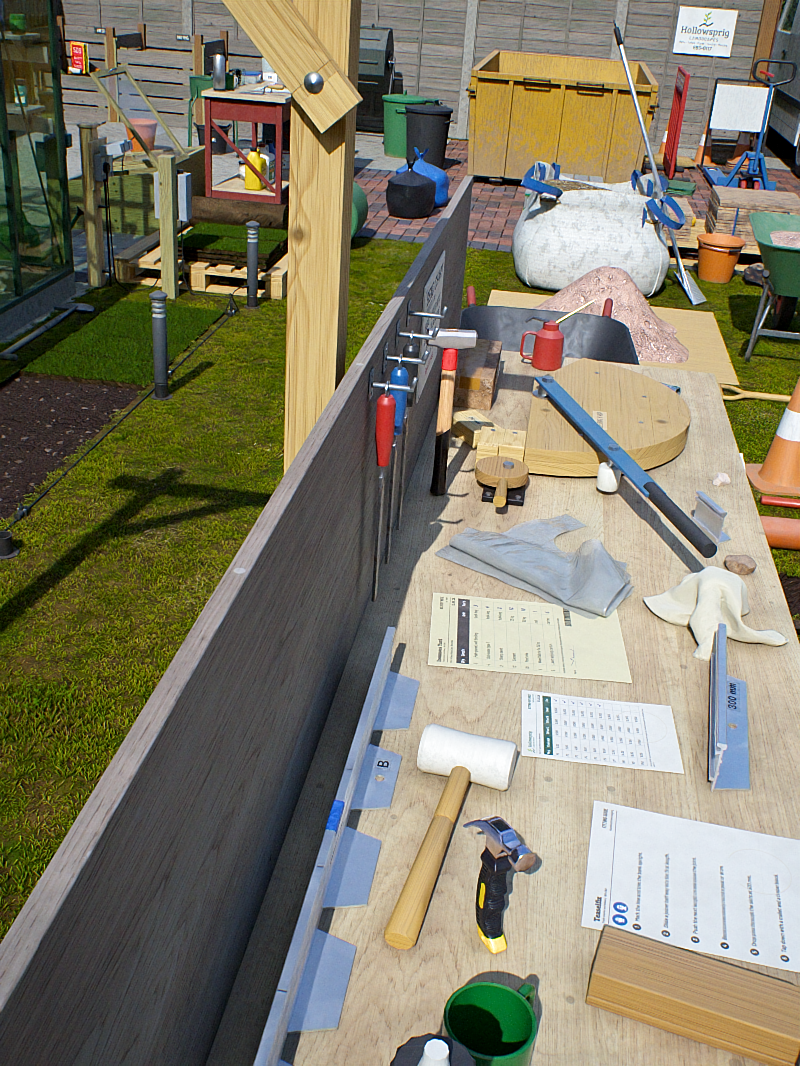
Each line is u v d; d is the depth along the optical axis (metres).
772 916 1.239
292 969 1.039
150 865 0.773
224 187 8.201
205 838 0.919
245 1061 1.035
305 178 1.418
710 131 12.115
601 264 6.789
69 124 11.785
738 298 7.143
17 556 3.583
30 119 5.823
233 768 0.989
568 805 1.383
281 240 6.741
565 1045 1.074
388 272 7.109
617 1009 1.106
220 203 7.134
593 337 4.192
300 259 1.465
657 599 1.828
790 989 1.095
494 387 2.657
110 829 0.680
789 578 3.836
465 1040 1.040
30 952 0.584
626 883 1.268
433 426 2.481
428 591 1.830
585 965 1.162
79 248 7.166
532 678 1.626
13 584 3.428
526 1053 0.960
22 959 0.579
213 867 0.960
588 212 6.764
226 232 6.840
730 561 1.959
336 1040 1.062
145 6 12.703
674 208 6.781
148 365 5.255
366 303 6.440
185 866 0.867
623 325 4.106
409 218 8.640
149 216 7.538
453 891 1.242
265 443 4.537
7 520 3.795
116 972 0.727
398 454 1.951
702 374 2.937
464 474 2.259
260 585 1.004
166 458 4.334
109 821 0.676
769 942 1.205
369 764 1.423
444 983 1.129
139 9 12.712
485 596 1.828
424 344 2.107
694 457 2.421
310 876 1.248
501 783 1.372
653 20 12.023
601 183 7.412
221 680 0.906
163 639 3.213
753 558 2.013
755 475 4.538
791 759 1.496
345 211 1.450
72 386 5.031
